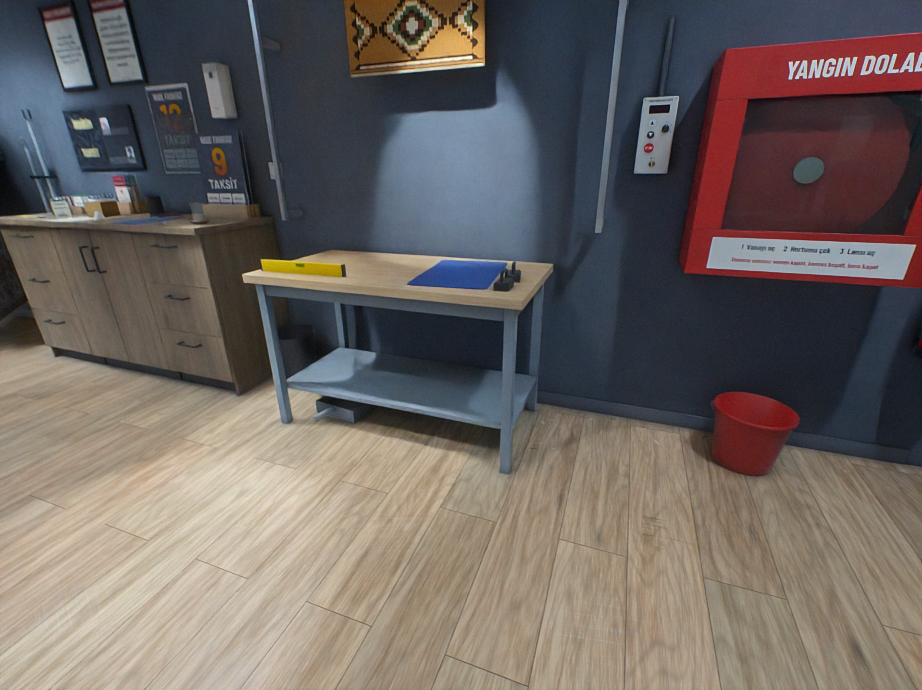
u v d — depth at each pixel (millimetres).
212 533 1496
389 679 1065
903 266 1388
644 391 2082
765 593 1269
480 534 1482
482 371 2197
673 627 1178
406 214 2184
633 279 1920
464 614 1218
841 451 1867
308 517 1561
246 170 2322
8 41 2697
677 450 1907
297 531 1501
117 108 2565
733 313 1830
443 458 1869
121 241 2256
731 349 1882
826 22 1428
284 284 1782
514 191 1963
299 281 1750
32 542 1467
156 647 1141
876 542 1435
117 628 1189
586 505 1603
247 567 1367
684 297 1874
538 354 2100
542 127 1831
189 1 2183
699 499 1627
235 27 2147
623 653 1117
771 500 1619
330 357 2376
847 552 1400
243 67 2209
